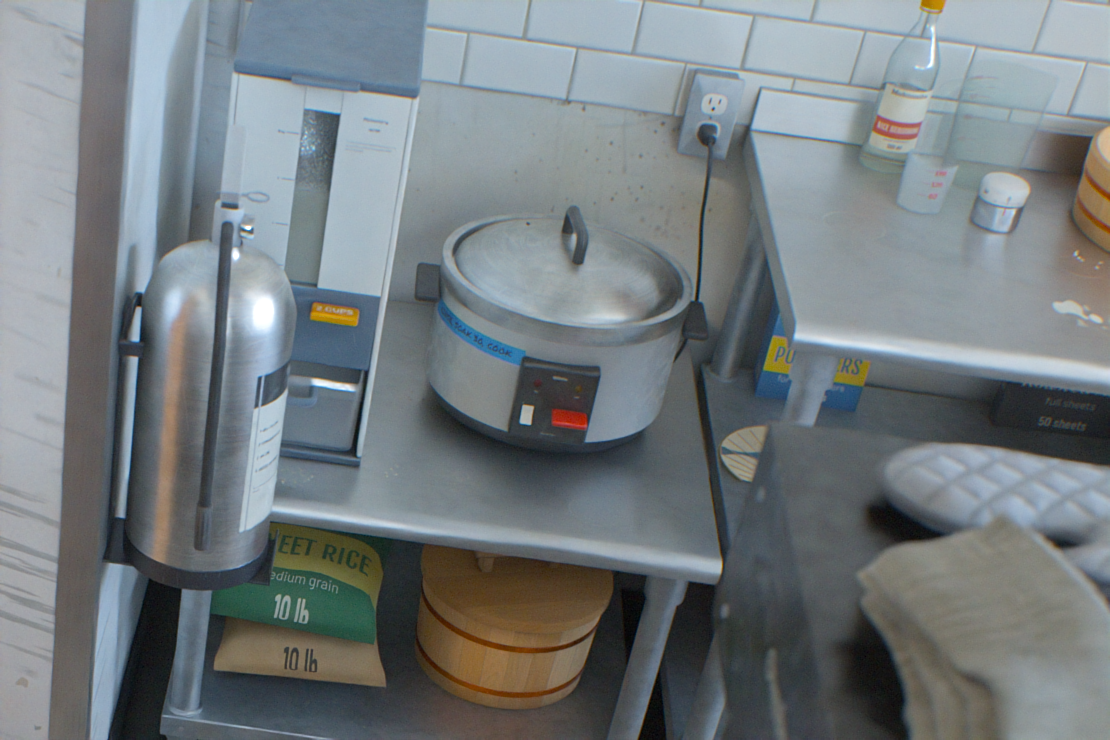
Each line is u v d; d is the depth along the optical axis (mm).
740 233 2921
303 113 2592
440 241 2974
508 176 2902
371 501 2580
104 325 2170
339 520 2563
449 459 2683
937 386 3040
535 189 2910
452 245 2712
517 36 2772
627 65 2780
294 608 2854
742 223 2911
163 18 2244
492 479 2655
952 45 2721
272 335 2212
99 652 2568
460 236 2742
